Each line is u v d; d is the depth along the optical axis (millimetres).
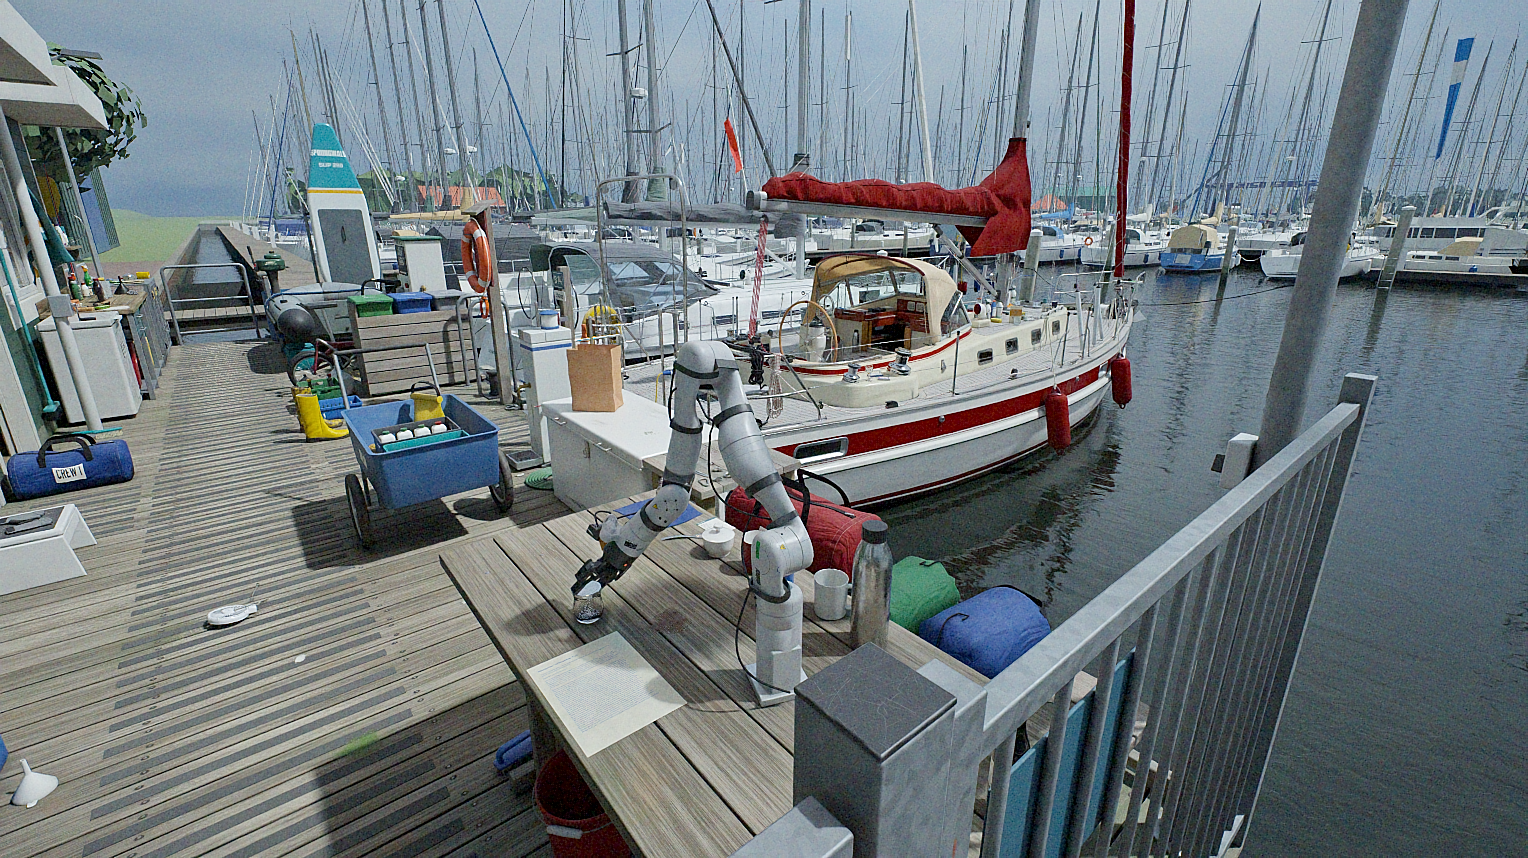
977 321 7936
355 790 1953
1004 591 1862
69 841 1797
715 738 1183
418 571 3153
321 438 4948
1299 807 3091
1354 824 3005
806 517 2125
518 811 1885
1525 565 5230
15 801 1897
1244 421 8882
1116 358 8470
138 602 2898
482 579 1699
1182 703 990
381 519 3691
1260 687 1484
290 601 2906
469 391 6364
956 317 7532
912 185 7531
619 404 3736
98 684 2392
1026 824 701
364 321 5933
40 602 2897
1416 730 3553
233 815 1868
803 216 12517
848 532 2054
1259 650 1375
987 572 5126
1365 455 7627
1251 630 1284
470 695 2339
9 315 4771
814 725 436
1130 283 11915
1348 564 5245
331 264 9245
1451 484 6805
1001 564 5243
